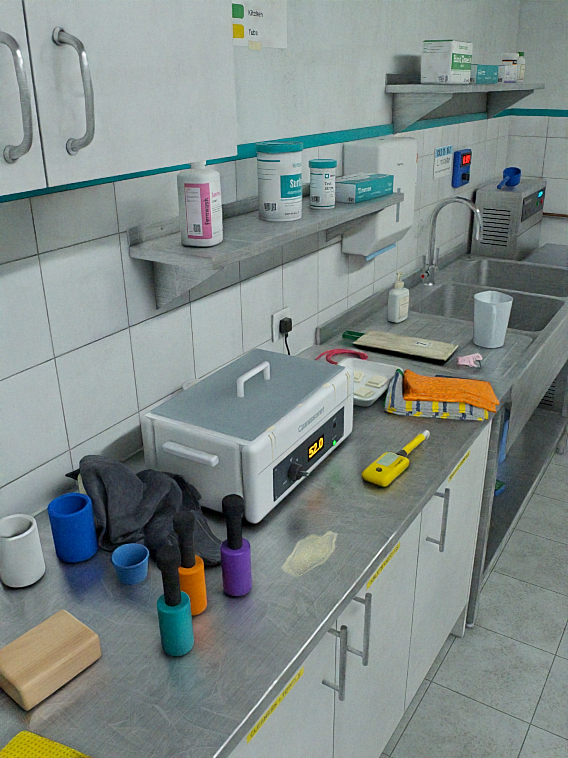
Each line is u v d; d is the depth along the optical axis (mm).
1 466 1231
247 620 1050
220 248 1348
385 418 1666
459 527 1834
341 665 1156
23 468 1275
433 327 2310
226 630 1031
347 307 2301
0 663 916
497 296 2160
